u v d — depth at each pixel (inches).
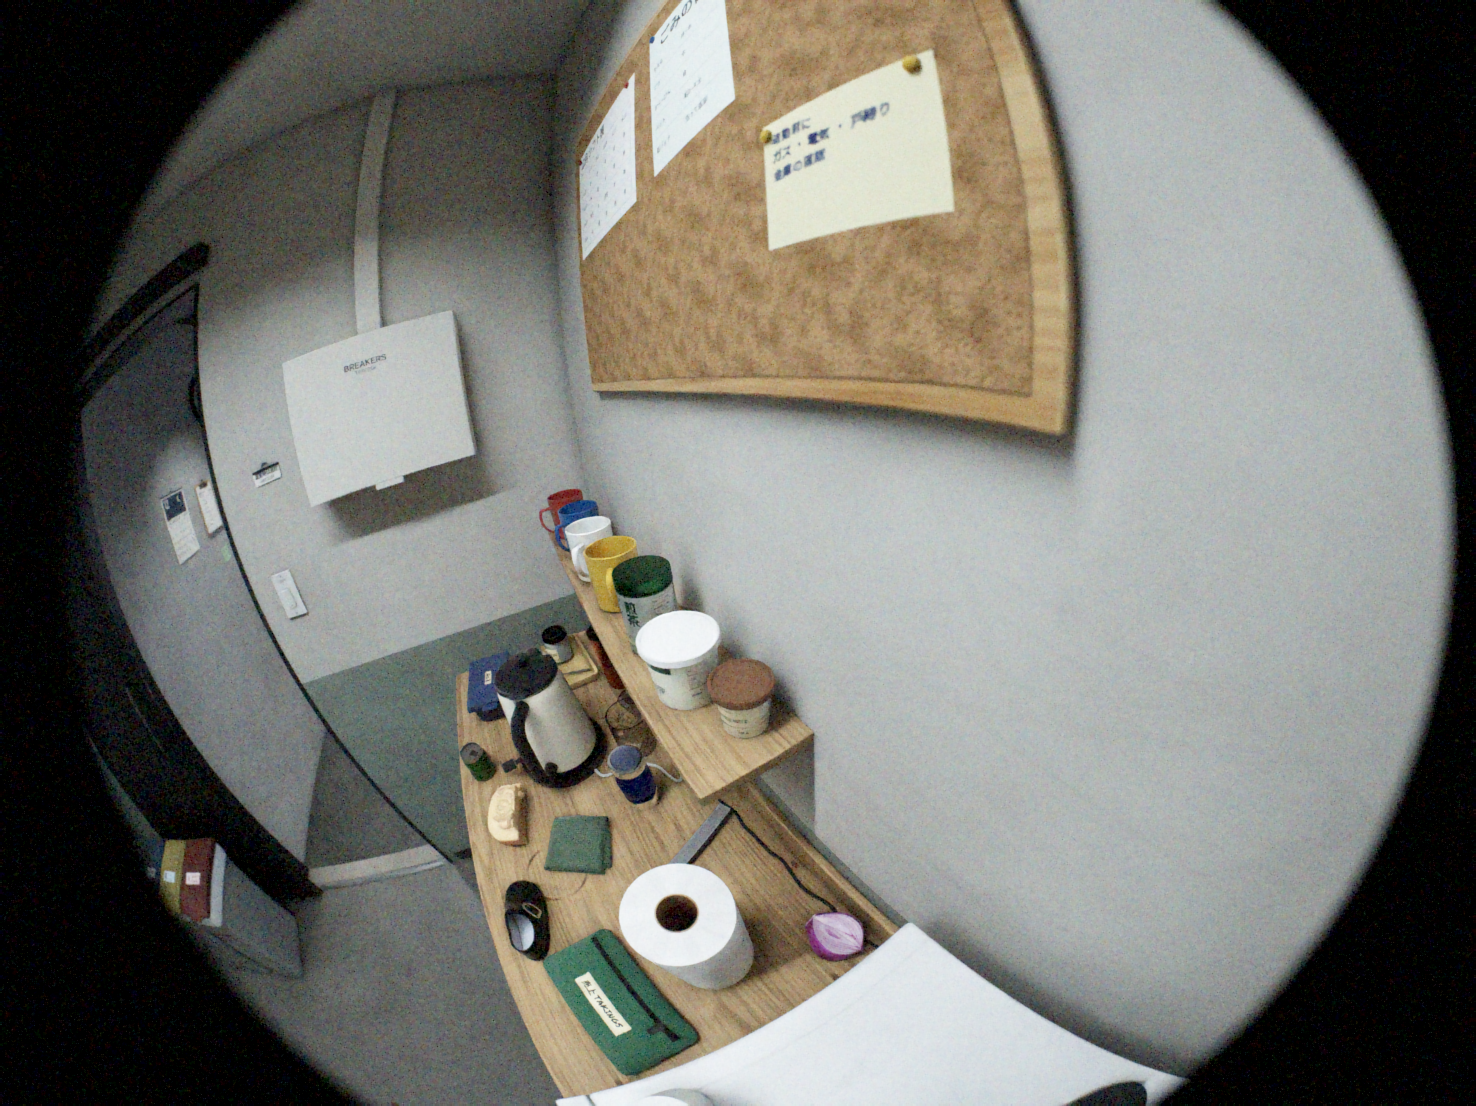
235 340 14.38
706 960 9.37
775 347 10.03
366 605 29.53
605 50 13.63
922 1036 5.20
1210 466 3.55
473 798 22.61
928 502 8.31
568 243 26.79
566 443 38.11
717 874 19.23
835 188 6.77
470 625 36.81
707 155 9.55
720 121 8.53
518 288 30.66
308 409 20.06
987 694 8.05
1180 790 4.10
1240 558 3.31
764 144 7.69
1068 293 4.35
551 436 37.05
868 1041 5.44
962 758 9.01
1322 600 1.97
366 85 10.45
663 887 12.07
